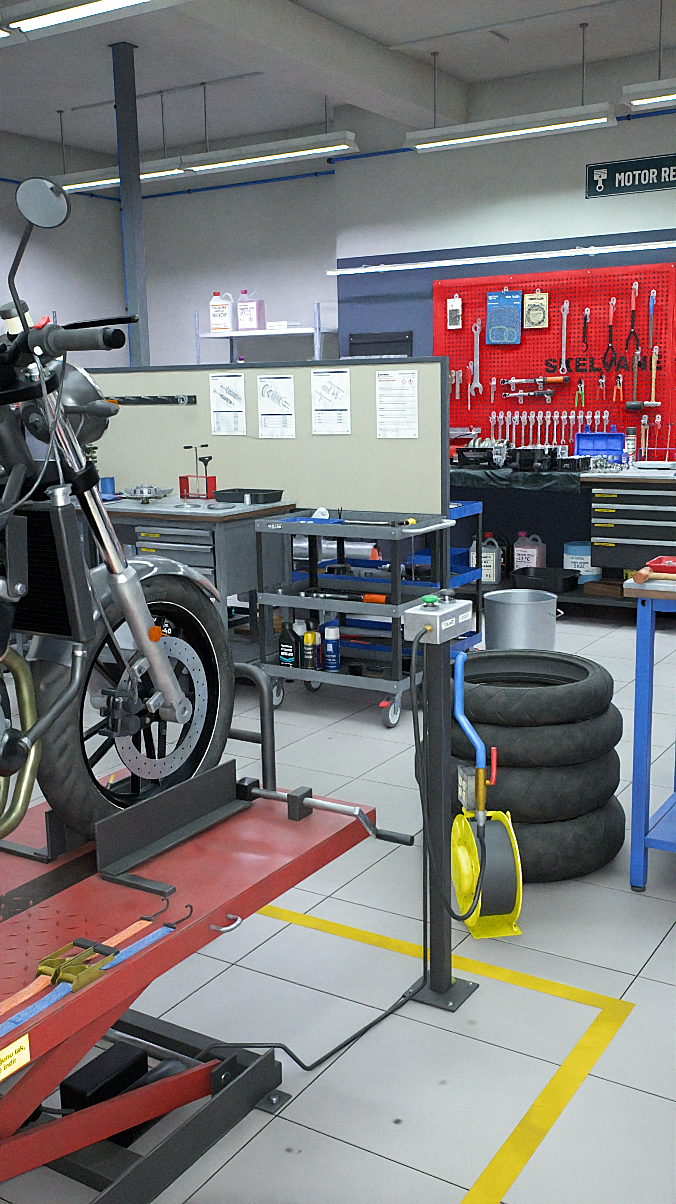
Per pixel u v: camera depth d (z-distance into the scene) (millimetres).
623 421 7256
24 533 1980
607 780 3388
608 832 3395
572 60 6935
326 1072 2475
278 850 2391
